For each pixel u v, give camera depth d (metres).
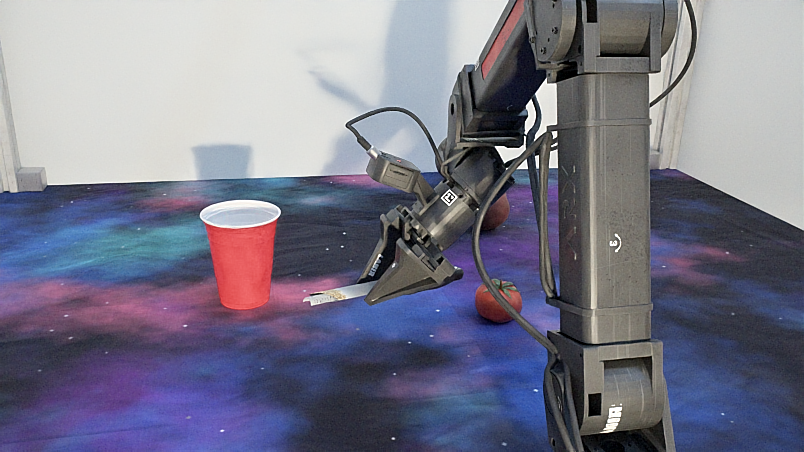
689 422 0.681
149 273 0.956
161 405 0.679
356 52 1.339
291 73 1.325
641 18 0.471
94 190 1.278
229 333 0.812
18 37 1.202
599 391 0.481
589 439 0.517
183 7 1.244
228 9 1.261
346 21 1.315
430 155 1.445
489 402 0.702
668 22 0.478
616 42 0.476
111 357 0.756
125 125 1.291
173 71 1.277
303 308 0.876
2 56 1.202
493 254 1.058
